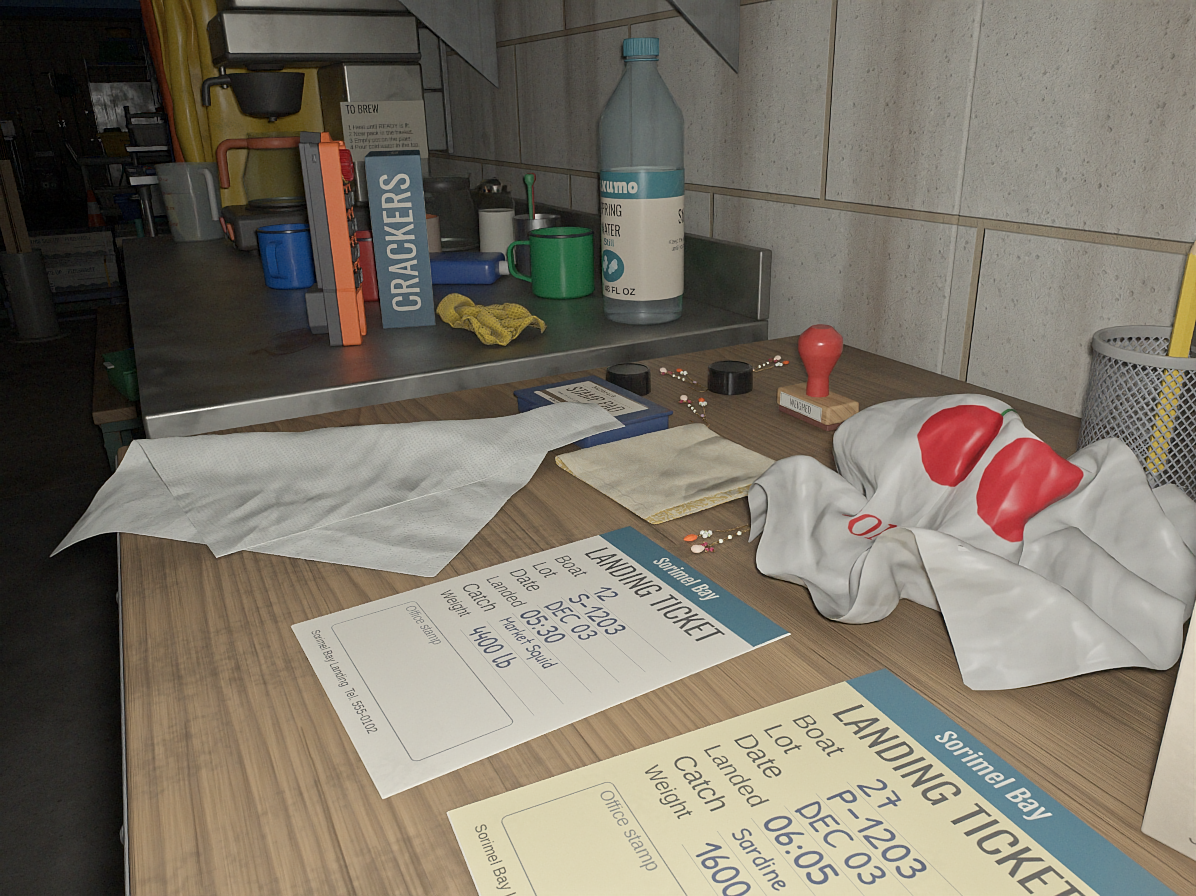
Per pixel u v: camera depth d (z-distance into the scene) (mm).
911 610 446
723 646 419
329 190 913
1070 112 673
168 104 2130
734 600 457
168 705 389
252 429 723
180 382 854
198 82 1990
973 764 341
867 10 830
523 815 322
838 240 919
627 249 994
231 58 1479
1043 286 720
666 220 986
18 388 3965
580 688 391
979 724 364
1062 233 697
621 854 304
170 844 315
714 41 985
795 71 931
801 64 921
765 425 703
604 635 430
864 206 878
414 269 1023
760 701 382
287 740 365
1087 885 288
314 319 953
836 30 869
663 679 396
